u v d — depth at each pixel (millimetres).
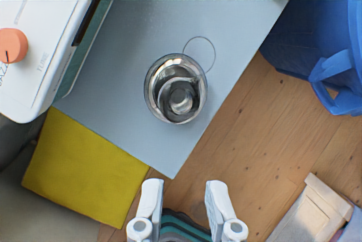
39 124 1060
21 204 723
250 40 402
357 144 1478
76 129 668
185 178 1322
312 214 1298
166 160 430
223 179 1364
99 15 314
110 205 746
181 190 1336
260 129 1326
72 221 824
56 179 693
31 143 1020
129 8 360
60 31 230
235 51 403
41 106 248
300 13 761
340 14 561
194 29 383
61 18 227
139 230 117
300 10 758
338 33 588
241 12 389
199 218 1400
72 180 700
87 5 236
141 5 362
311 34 710
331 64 611
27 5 218
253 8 390
